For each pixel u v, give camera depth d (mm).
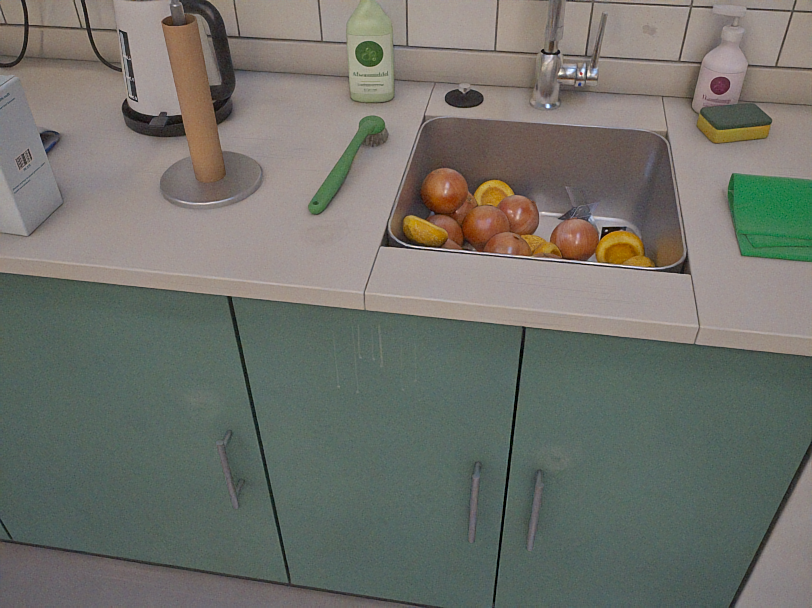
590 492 1201
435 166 1356
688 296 949
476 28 1346
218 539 1480
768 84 1314
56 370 1232
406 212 1185
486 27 1342
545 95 1314
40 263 1027
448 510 1294
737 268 989
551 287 965
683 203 1104
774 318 916
